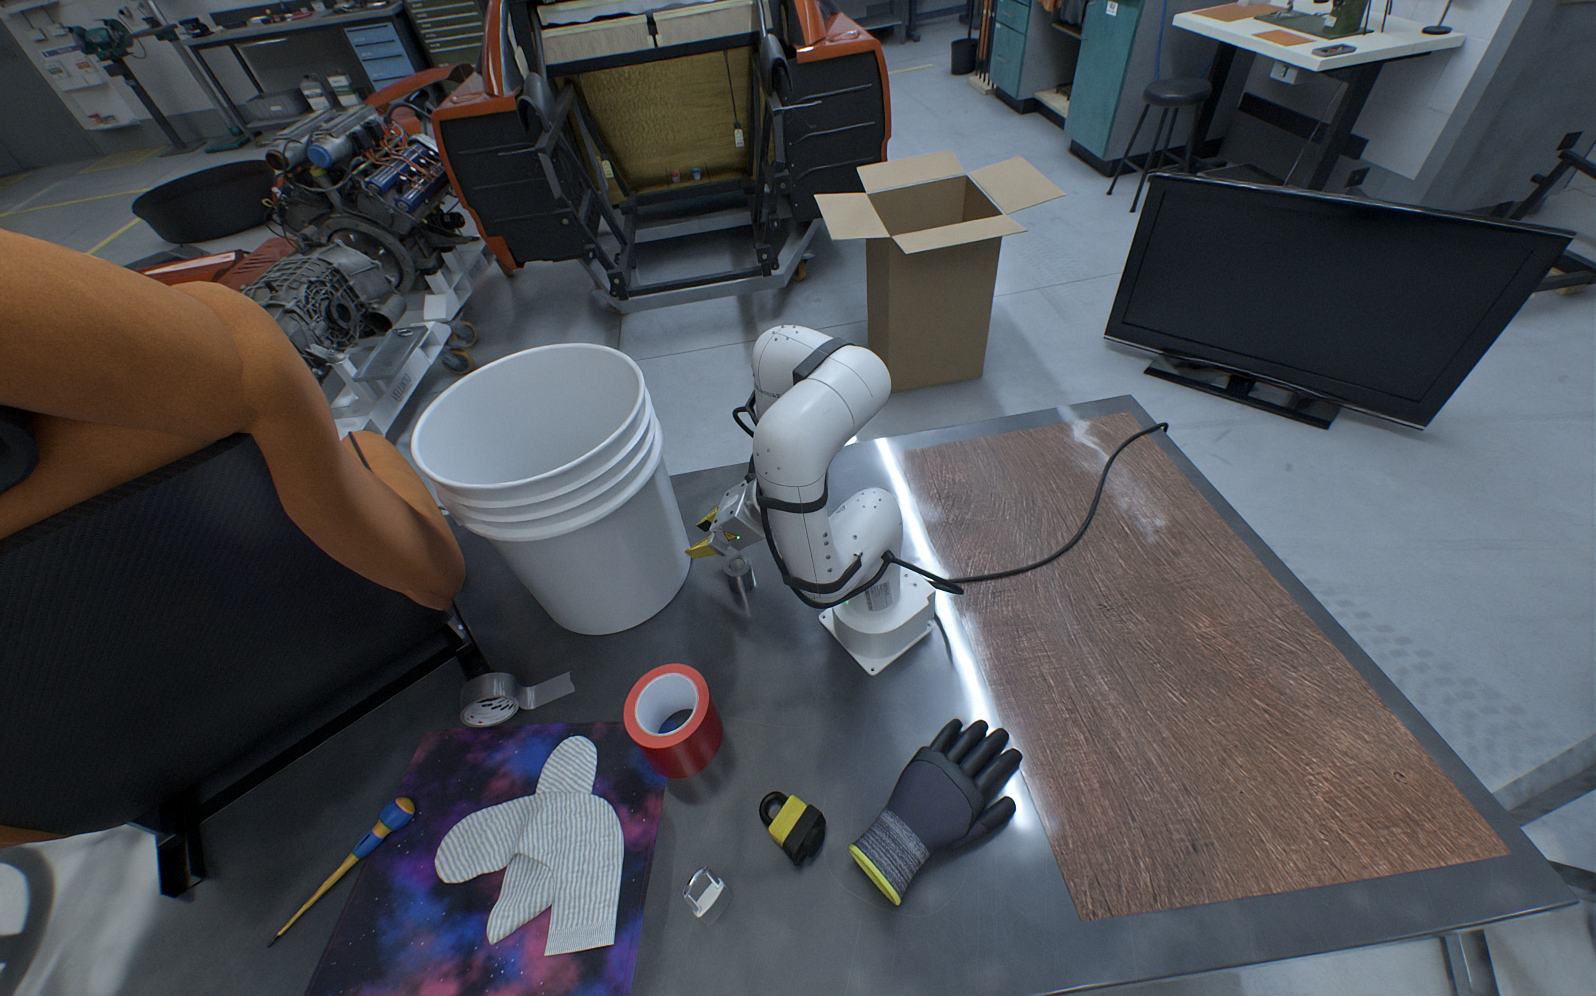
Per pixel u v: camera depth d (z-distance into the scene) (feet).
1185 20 10.118
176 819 2.781
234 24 19.534
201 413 1.488
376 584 2.469
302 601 2.246
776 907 2.359
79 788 2.213
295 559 2.059
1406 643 5.351
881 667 2.942
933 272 7.305
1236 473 6.799
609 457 2.548
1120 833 2.401
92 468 1.444
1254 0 10.011
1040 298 9.661
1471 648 5.269
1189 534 3.295
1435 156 8.698
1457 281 5.908
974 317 7.811
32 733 1.893
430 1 19.583
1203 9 10.314
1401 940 2.138
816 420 1.891
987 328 7.951
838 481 3.864
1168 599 3.048
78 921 2.636
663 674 2.703
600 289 10.401
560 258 9.900
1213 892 2.255
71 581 1.587
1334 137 8.912
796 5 8.520
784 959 2.253
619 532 2.801
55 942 2.589
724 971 2.251
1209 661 2.819
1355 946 2.128
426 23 19.923
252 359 1.529
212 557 1.825
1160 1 10.429
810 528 2.045
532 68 9.196
